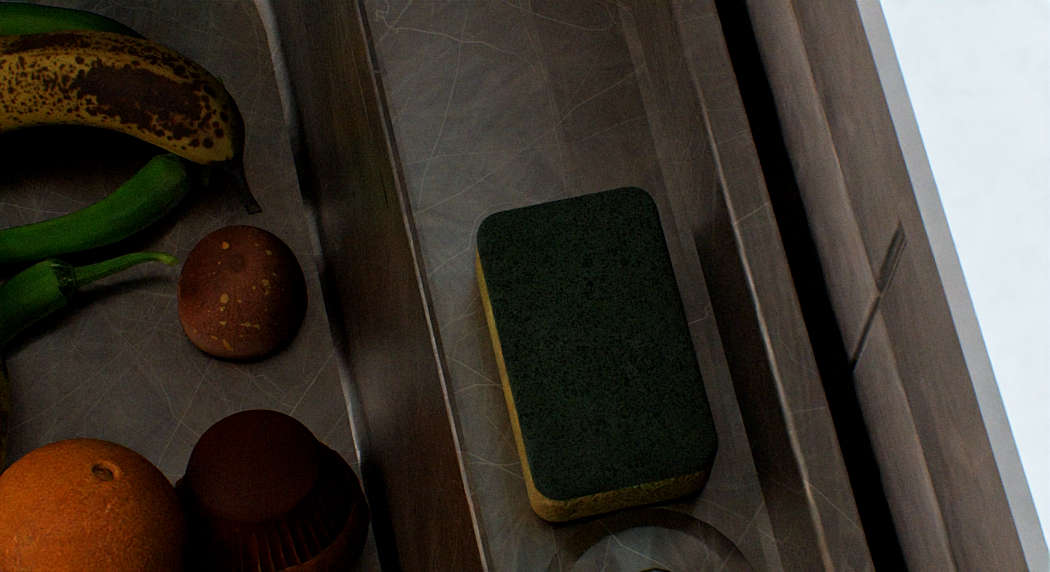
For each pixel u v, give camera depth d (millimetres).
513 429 818
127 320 1124
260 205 1145
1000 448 563
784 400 766
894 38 594
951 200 581
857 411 780
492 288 808
